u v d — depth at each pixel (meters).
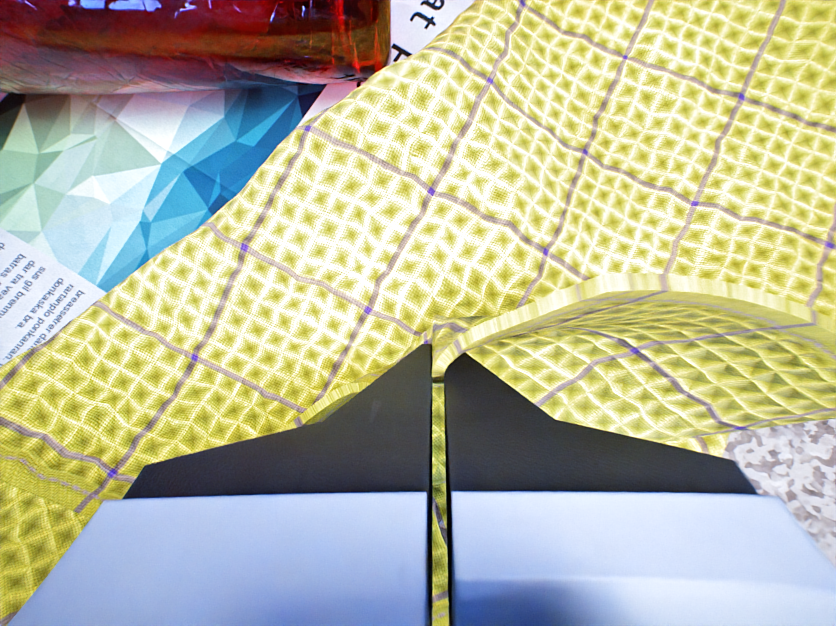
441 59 0.148
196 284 0.152
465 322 0.112
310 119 0.147
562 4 0.172
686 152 0.167
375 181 0.142
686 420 0.130
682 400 0.126
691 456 0.075
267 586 0.056
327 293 0.148
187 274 0.151
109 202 0.172
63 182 0.173
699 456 0.075
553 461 0.074
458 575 0.057
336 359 0.153
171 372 0.156
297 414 0.155
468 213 0.143
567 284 0.154
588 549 0.059
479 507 0.064
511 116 0.155
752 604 0.058
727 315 0.093
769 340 0.104
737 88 0.171
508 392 0.097
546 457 0.075
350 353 0.152
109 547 0.061
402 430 0.083
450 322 0.114
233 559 0.059
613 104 0.170
